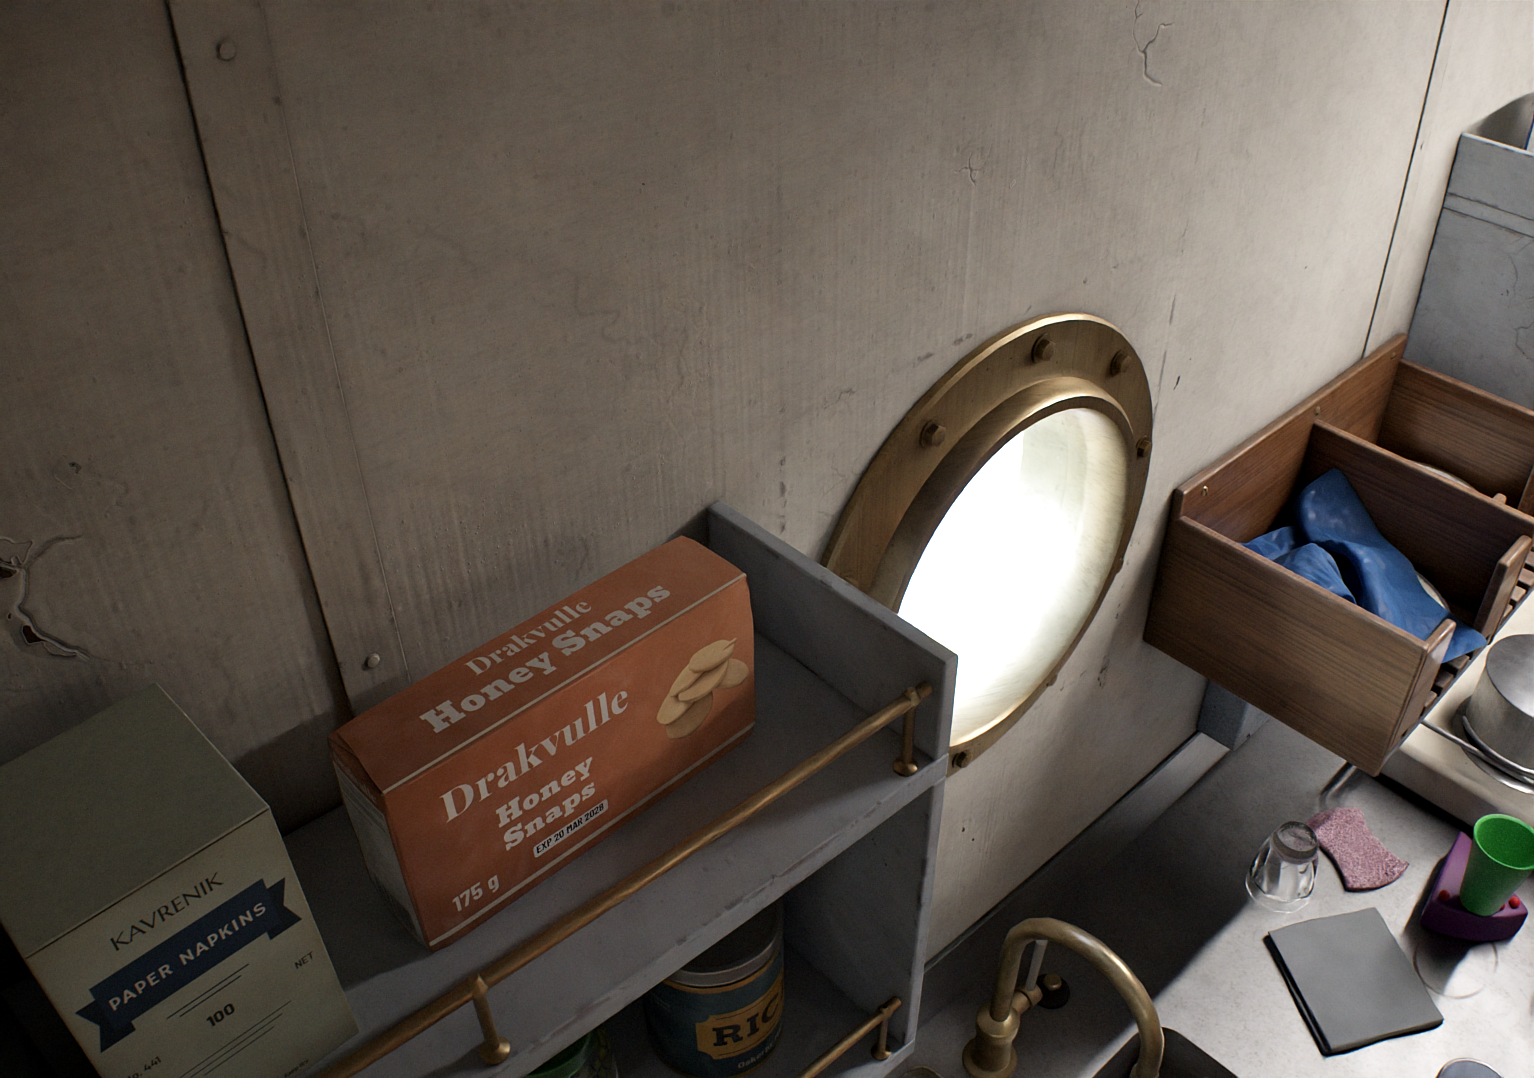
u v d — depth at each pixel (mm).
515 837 583
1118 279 953
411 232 540
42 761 473
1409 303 1439
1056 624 1118
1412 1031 1322
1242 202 1038
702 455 728
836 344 764
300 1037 517
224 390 513
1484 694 1533
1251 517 1331
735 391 723
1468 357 1428
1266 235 1095
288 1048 514
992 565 1176
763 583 734
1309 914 1465
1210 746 1619
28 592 490
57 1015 547
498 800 564
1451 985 1371
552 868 614
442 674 574
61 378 463
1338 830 1557
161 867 431
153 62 434
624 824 642
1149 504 1167
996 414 885
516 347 606
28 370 452
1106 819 1464
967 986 1404
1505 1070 1278
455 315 574
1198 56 895
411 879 544
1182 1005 1373
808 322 739
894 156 724
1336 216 1184
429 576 632
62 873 428
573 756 588
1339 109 1091
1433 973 1386
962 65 728
